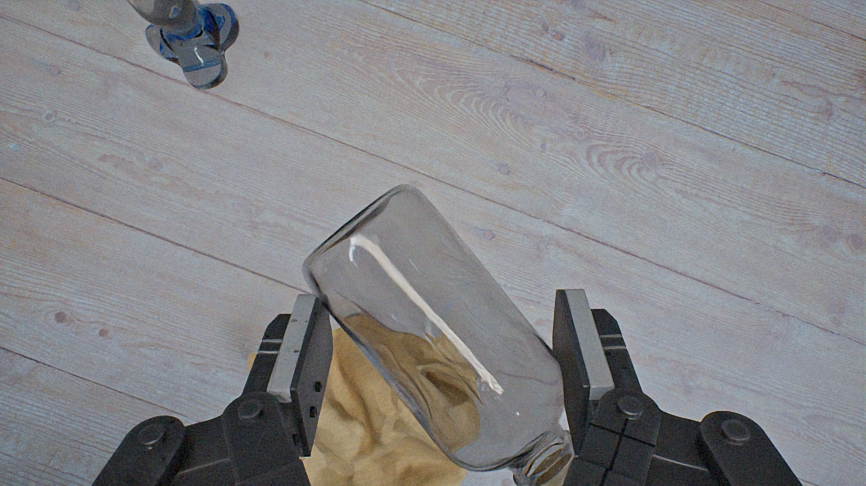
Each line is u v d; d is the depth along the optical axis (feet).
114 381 1.418
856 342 1.489
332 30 1.496
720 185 1.504
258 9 1.493
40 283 1.428
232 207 1.457
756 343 1.479
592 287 1.475
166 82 1.472
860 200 1.514
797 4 1.545
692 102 1.517
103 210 1.445
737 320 1.482
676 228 1.493
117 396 1.416
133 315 1.430
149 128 1.463
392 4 1.507
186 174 1.458
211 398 1.423
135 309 1.431
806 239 1.502
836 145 1.522
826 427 1.471
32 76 1.461
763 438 0.391
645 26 1.527
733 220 1.499
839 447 1.469
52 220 1.439
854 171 1.519
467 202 1.478
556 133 1.499
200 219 1.452
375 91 1.490
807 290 1.493
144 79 1.471
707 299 1.483
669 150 1.506
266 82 1.481
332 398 1.358
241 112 1.474
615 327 0.509
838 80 1.535
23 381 1.410
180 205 1.452
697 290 1.483
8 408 1.405
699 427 0.404
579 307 0.512
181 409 1.419
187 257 1.444
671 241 1.490
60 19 1.474
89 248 1.437
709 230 1.495
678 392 1.464
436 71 1.499
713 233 1.495
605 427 0.403
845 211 1.511
